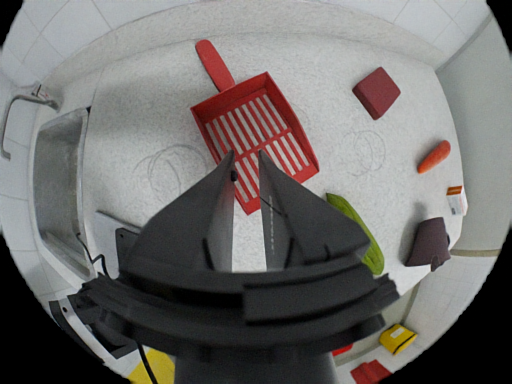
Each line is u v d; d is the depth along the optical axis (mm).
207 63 222
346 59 280
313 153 208
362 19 234
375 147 234
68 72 225
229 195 78
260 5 226
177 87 253
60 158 338
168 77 258
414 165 226
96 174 208
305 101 250
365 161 227
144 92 250
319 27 272
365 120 246
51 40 115
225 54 272
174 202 50
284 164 222
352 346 564
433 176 220
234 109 244
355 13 223
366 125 243
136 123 235
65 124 255
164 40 267
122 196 203
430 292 450
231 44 279
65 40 148
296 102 249
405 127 246
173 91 251
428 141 241
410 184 217
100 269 149
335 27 267
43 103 173
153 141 228
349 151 231
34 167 189
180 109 242
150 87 253
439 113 265
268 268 69
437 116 261
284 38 287
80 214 182
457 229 174
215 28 266
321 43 288
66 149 376
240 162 221
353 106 252
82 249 249
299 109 246
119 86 255
